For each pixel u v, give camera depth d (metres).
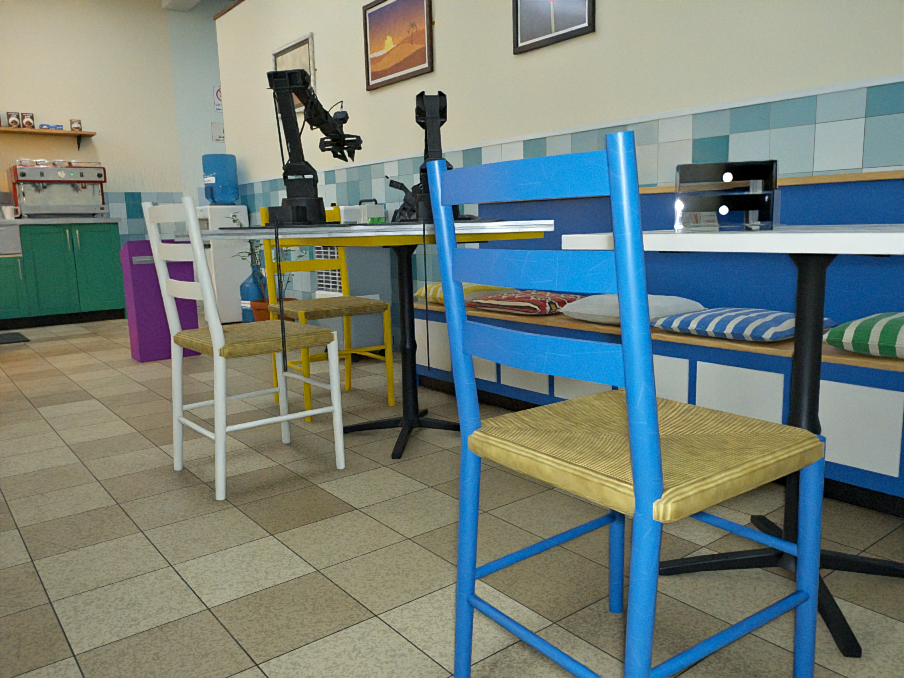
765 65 2.390
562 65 3.084
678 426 1.126
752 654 1.272
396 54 4.007
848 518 1.823
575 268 0.845
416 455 2.418
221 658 1.306
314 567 1.644
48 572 1.657
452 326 1.081
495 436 1.082
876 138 2.153
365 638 1.356
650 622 0.861
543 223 1.966
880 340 1.776
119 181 6.813
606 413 1.210
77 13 6.446
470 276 1.013
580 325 2.513
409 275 2.554
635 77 2.799
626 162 0.752
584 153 0.795
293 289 5.450
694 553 1.658
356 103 4.423
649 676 0.877
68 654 1.332
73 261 6.117
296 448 2.533
